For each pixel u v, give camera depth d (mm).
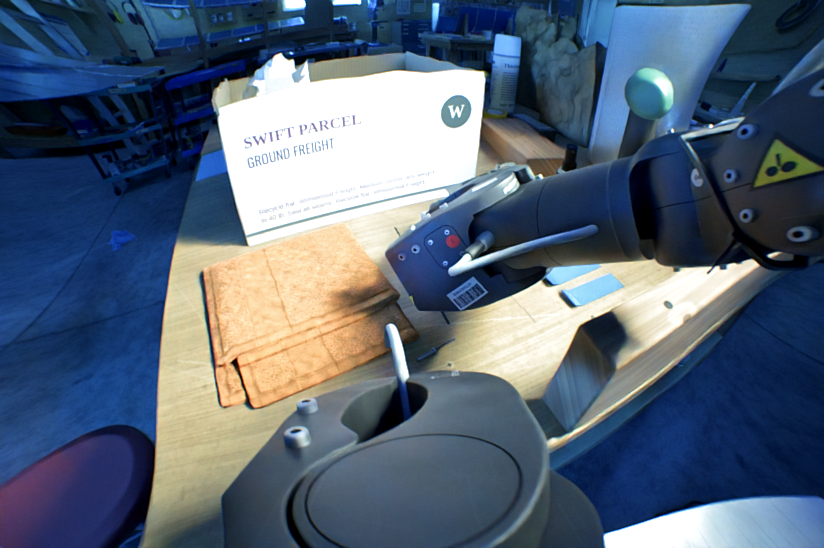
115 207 2318
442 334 318
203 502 190
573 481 1000
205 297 341
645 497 925
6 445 986
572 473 1023
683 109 454
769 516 257
